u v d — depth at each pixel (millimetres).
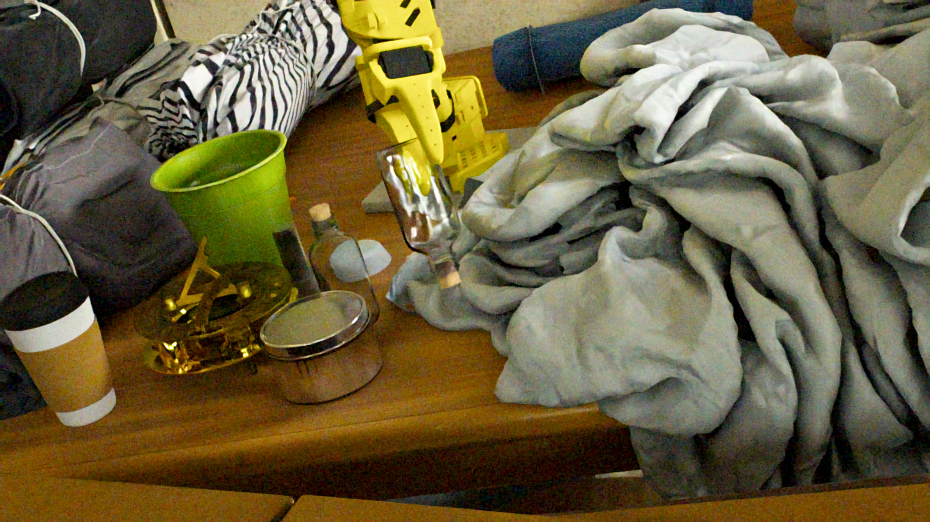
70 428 1198
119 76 1713
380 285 1275
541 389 1025
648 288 1015
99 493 840
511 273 1135
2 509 855
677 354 959
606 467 1095
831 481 976
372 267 1296
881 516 662
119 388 1237
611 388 988
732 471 985
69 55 1635
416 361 1141
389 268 1300
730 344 947
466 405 1065
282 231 1260
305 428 1098
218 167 1371
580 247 1108
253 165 1367
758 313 942
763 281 962
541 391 1025
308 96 1655
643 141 1075
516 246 1124
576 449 1093
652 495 1382
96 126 1424
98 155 1399
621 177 1104
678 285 996
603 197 1105
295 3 1693
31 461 1167
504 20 3330
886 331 925
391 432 1069
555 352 1013
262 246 1310
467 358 1124
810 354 942
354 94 1741
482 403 1062
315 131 1665
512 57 1557
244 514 781
